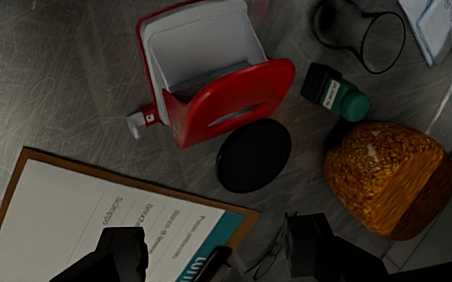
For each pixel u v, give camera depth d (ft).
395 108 1.832
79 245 1.346
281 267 2.083
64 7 0.942
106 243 0.435
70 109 1.098
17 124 1.040
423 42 1.635
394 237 1.678
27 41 0.940
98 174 1.240
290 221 0.453
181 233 1.551
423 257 2.067
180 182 1.432
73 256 1.358
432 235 2.051
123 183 1.304
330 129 1.670
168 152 1.339
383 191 1.353
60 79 1.038
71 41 0.999
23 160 1.091
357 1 1.375
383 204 1.413
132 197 1.346
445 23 1.628
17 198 1.136
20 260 1.256
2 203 1.125
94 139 1.184
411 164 1.346
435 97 1.979
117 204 1.331
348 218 2.152
